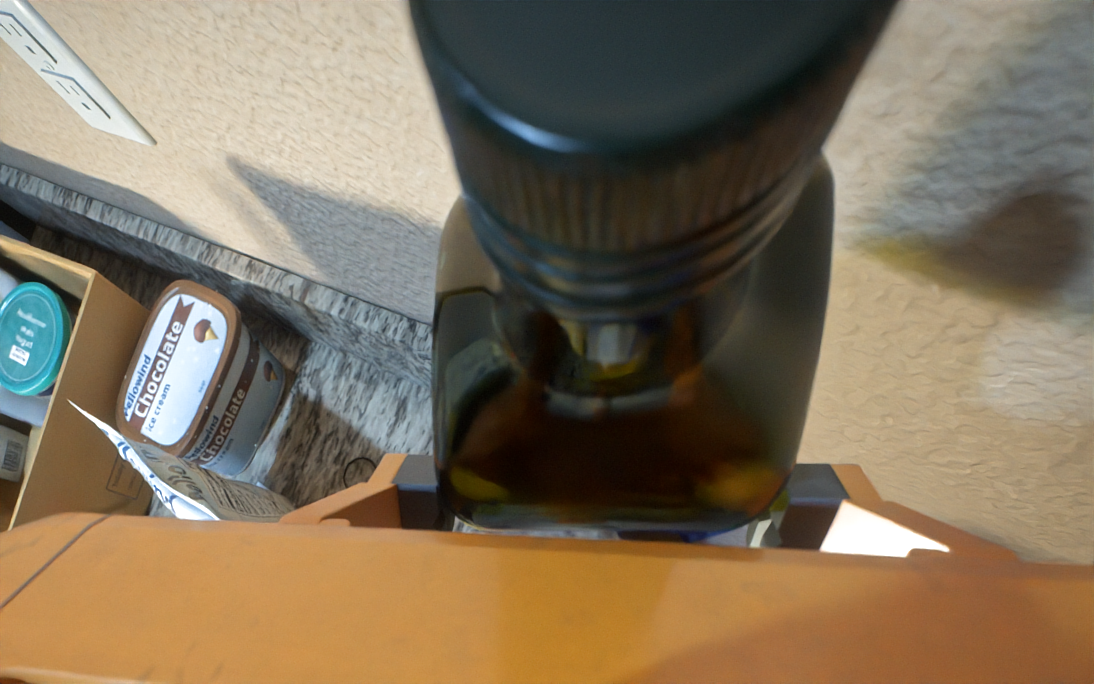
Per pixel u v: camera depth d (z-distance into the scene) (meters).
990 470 0.297
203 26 0.278
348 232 0.404
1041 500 0.300
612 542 0.080
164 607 0.075
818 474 0.106
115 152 0.475
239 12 0.258
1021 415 0.251
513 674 0.062
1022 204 0.172
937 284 0.211
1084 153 0.153
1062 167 0.158
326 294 0.517
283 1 0.239
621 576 0.073
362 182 0.336
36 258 0.604
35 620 0.076
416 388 0.597
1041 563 0.070
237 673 0.065
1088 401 0.227
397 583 0.075
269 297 0.563
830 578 0.069
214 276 0.589
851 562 0.072
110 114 0.401
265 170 0.380
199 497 0.435
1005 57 0.143
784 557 0.074
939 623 0.062
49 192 0.636
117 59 0.343
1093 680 0.056
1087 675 0.056
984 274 0.199
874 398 0.290
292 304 0.547
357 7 0.224
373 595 0.074
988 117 0.156
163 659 0.068
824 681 0.058
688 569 0.073
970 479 0.313
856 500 0.099
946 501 0.346
